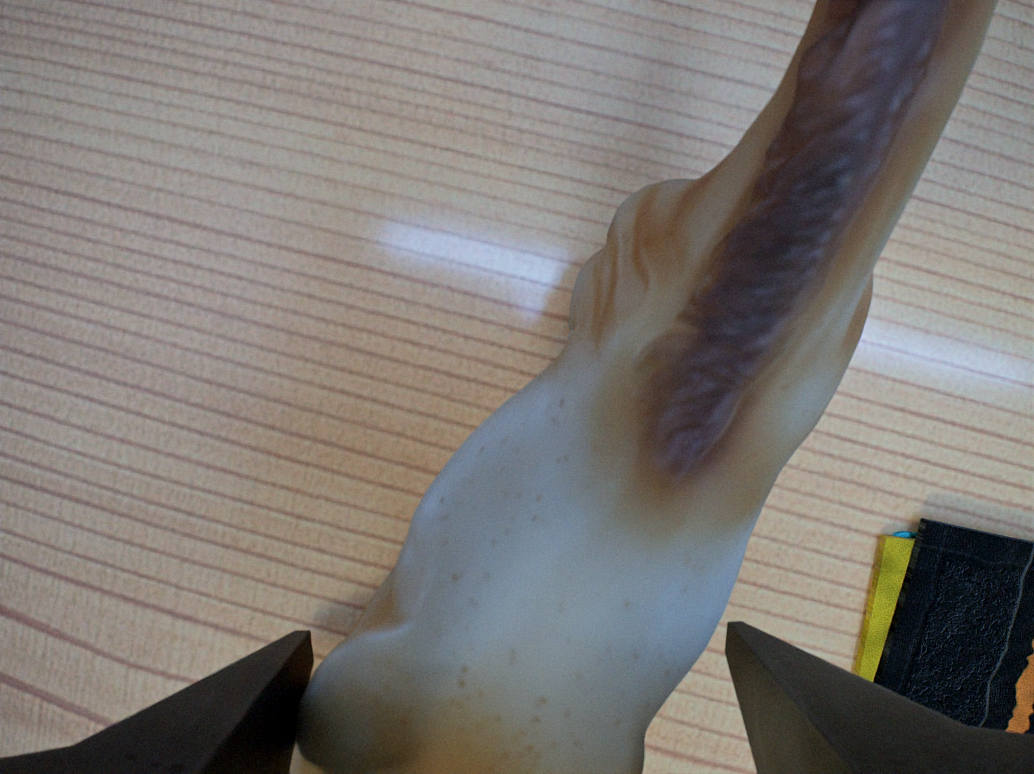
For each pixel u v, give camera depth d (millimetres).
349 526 226
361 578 228
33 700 230
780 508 227
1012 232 221
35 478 224
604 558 103
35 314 220
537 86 216
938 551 219
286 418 224
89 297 220
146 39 214
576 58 216
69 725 231
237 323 221
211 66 215
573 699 102
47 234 218
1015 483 227
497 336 222
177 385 222
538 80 216
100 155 217
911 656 222
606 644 103
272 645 118
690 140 218
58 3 213
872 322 223
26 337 221
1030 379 225
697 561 106
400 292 221
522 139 218
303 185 218
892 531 228
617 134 218
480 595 105
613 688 104
